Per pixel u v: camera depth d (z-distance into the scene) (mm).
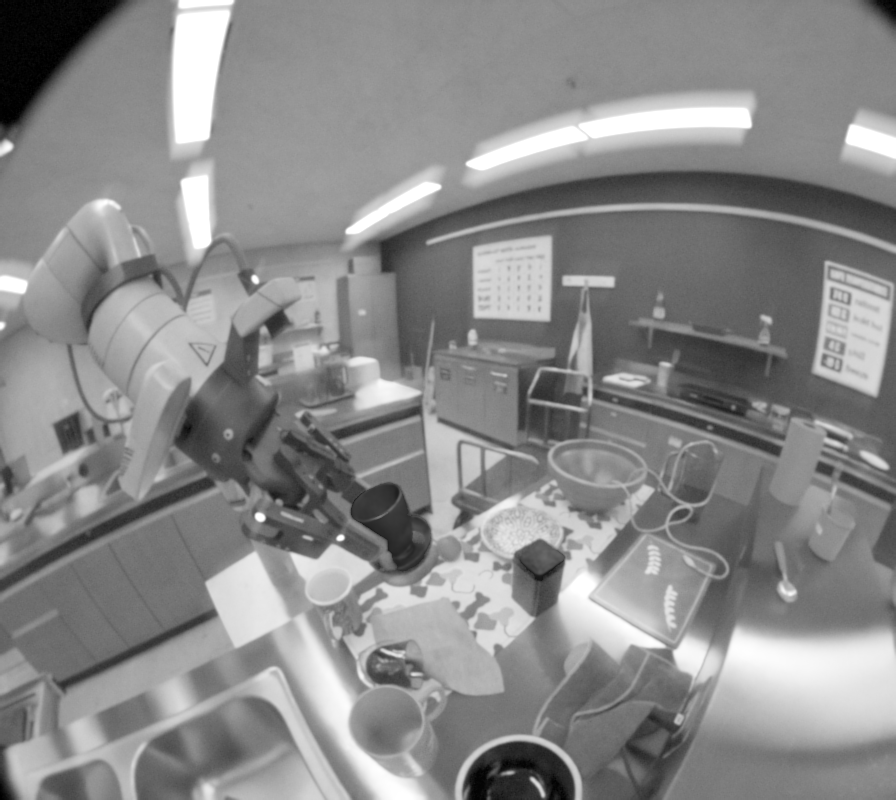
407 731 370
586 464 1006
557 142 1691
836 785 109
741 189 1487
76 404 1917
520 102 1195
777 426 1590
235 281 3439
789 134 724
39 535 440
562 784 282
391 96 1039
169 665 979
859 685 200
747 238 1642
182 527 1122
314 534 176
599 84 931
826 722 185
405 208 3248
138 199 874
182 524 1120
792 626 332
